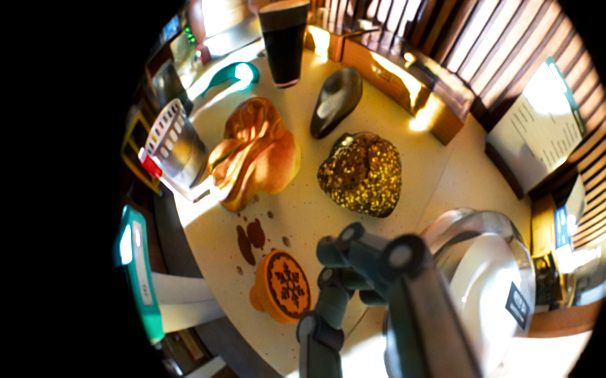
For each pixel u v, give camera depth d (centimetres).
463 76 32.9
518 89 23.3
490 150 31.8
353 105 21.6
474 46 25.8
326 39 26.3
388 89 28.3
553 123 17.3
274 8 11.0
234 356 53.1
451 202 25.0
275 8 11.1
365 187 18.1
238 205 15.3
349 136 21.8
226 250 14.5
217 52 21.8
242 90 22.7
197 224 13.7
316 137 21.5
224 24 16.7
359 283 7.3
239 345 58.8
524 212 32.1
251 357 58.6
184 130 9.9
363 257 5.1
